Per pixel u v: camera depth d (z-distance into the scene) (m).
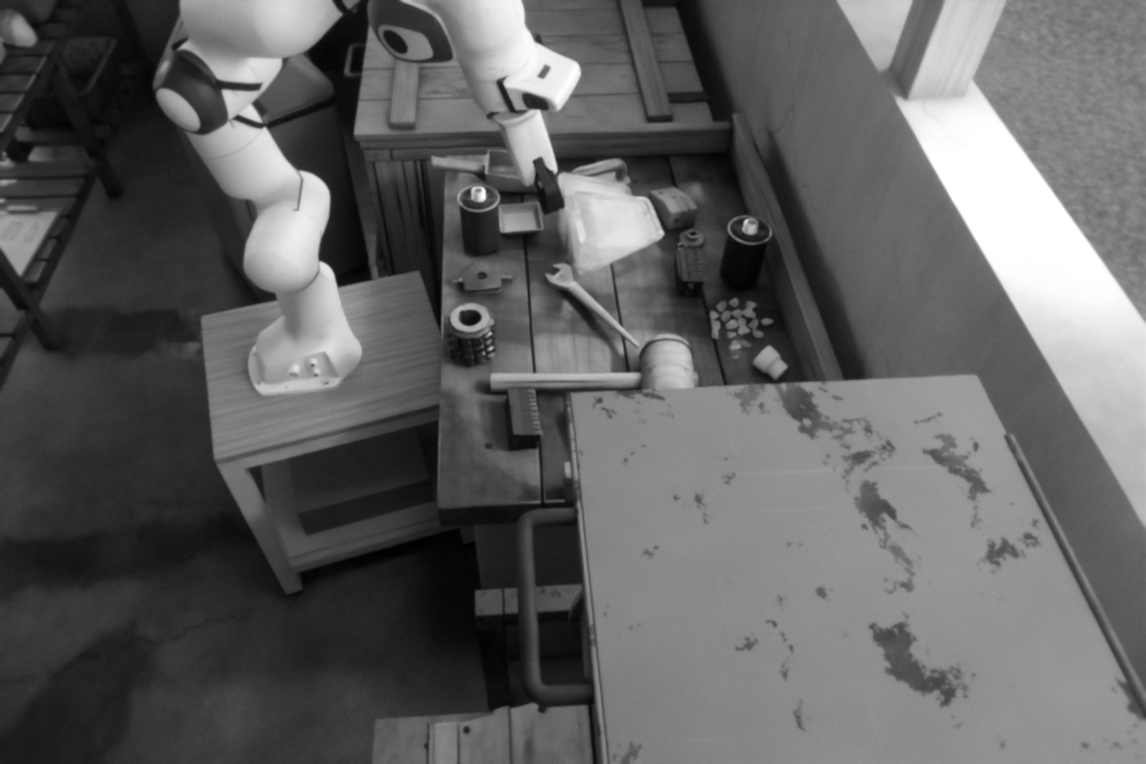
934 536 0.646
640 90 2.083
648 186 1.826
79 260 2.745
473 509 1.315
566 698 0.566
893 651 0.587
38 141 2.833
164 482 2.212
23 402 2.371
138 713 1.836
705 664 0.579
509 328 1.551
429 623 1.979
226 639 1.945
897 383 0.743
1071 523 0.908
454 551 2.100
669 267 1.663
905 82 1.277
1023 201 1.118
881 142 1.318
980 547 0.640
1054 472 0.932
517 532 0.647
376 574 2.056
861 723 0.556
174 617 1.977
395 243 2.215
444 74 2.123
